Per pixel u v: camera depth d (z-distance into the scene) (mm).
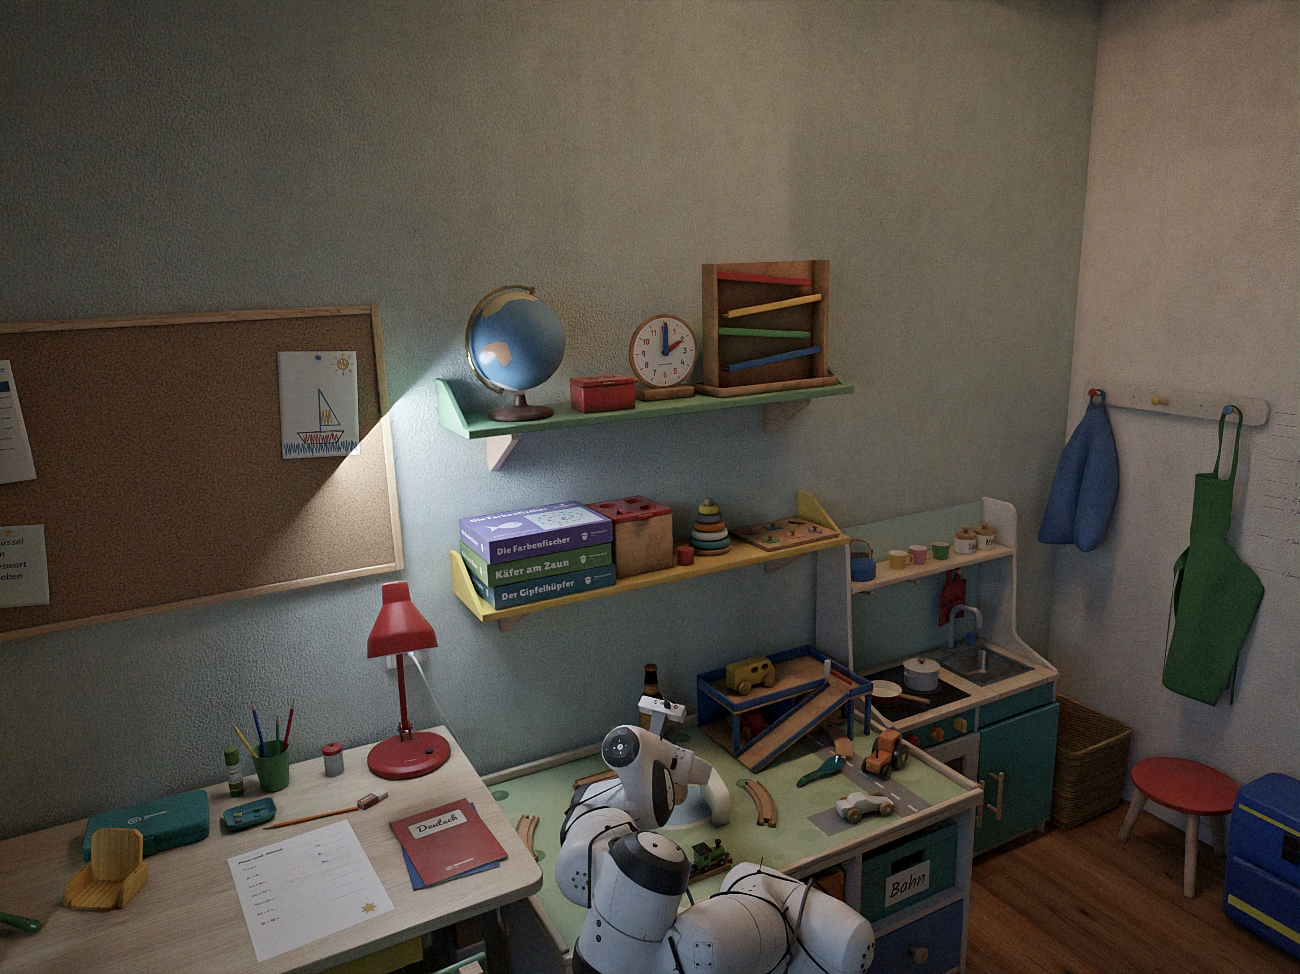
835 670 2428
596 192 2030
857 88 2302
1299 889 2210
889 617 2695
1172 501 2659
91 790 1785
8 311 1571
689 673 2417
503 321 1796
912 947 2073
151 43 1592
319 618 1928
